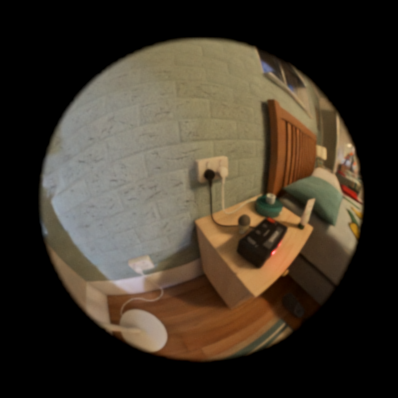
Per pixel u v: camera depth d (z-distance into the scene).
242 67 0.250
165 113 0.286
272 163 0.540
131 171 0.323
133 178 0.336
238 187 0.552
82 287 0.268
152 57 0.127
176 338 0.293
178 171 0.398
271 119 0.419
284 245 0.321
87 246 0.314
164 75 0.201
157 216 0.433
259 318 0.370
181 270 0.641
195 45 0.132
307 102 0.595
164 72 0.192
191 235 0.551
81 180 0.232
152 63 0.147
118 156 0.281
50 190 0.140
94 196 0.283
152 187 0.379
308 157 0.806
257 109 0.406
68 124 0.112
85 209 0.273
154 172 0.361
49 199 0.143
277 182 0.578
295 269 0.474
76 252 0.279
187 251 0.593
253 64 0.241
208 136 0.384
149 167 0.346
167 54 0.138
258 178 0.595
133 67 0.128
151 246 0.478
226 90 0.311
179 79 0.232
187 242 0.564
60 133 0.102
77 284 0.240
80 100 0.096
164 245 0.508
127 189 0.340
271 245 0.268
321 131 1.197
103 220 0.329
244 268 0.287
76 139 0.163
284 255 0.287
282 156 0.536
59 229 0.199
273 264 0.273
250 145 0.479
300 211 0.461
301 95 0.595
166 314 0.470
